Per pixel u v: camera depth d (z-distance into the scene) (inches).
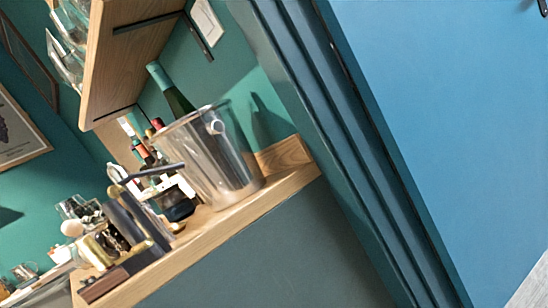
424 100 35.26
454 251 37.90
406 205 36.36
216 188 32.11
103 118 54.23
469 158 39.10
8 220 96.20
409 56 34.12
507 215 43.08
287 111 31.86
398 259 35.46
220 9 30.54
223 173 31.72
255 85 33.57
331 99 30.83
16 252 96.95
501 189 42.37
